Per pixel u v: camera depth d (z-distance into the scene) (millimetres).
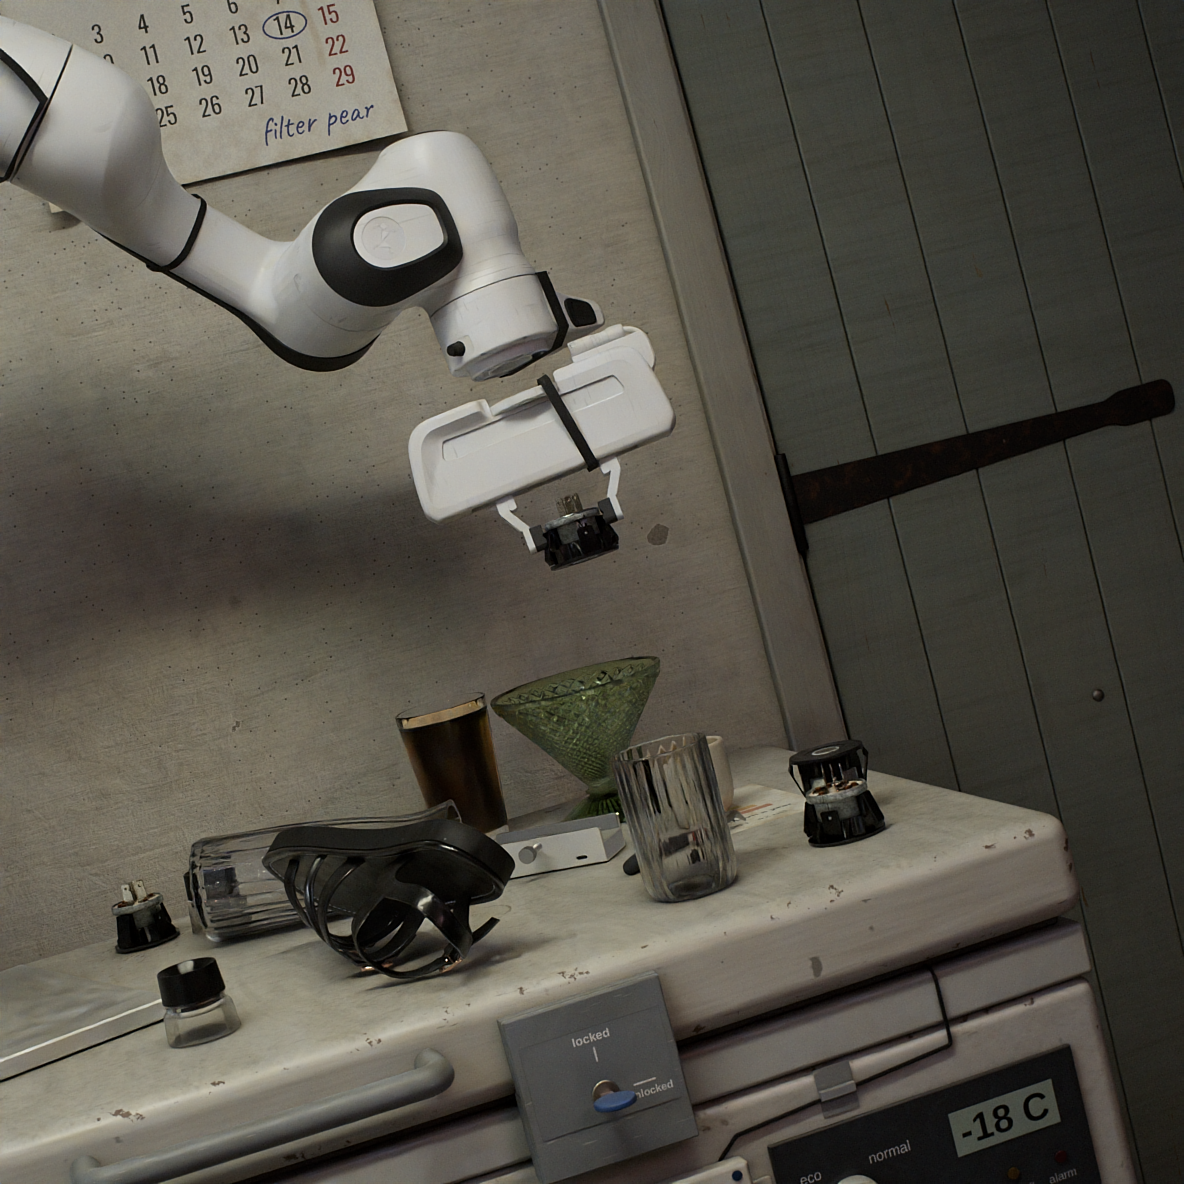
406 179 1869
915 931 1611
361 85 2202
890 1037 1622
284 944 1883
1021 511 2343
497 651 2261
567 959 1599
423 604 2246
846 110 2295
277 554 2220
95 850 2202
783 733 2310
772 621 2287
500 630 2260
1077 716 2363
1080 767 2366
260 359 2209
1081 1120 1645
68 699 2193
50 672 2189
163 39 2177
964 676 2340
